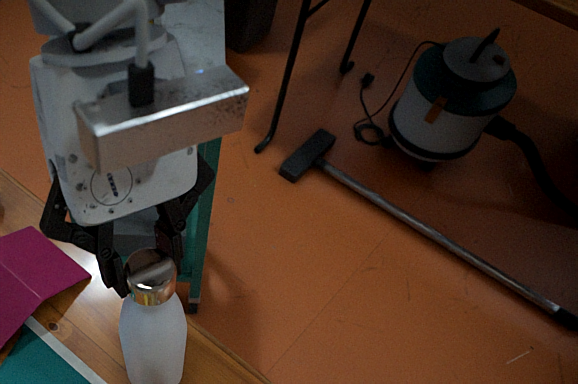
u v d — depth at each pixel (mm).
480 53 1386
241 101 238
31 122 1801
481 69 1404
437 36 2024
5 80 1889
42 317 628
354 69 1937
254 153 1753
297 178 1678
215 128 244
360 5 2100
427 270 1561
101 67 251
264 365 1422
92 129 213
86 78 252
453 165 1740
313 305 1504
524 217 1650
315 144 1718
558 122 1832
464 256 1554
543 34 2036
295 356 1435
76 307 634
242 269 1554
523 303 1515
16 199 704
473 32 2036
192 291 1369
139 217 1235
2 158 1730
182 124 231
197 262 1226
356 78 1916
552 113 1851
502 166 1741
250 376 598
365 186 1654
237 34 1897
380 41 2007
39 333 618
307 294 1520
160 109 221
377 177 1714
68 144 271
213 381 595
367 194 1648
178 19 877
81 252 669
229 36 1931
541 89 1903
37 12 236
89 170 286
